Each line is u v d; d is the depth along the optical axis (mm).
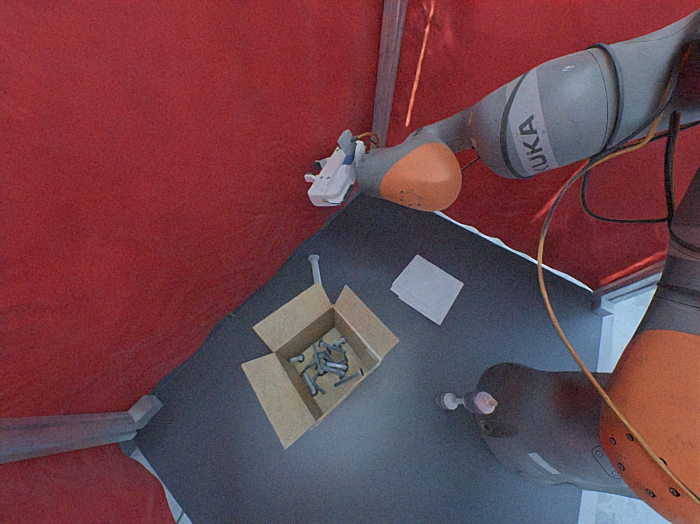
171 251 415
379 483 475
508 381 511
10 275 257
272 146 487
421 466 492
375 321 439
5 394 310
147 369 509
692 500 195
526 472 459
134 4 231
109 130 268
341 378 556
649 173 480
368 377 581
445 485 476
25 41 196
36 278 277
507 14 448
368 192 493
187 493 457
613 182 530
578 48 426
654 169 472
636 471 229
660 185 482
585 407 368
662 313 241
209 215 433
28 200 248
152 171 325
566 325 668
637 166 487
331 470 484
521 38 461
